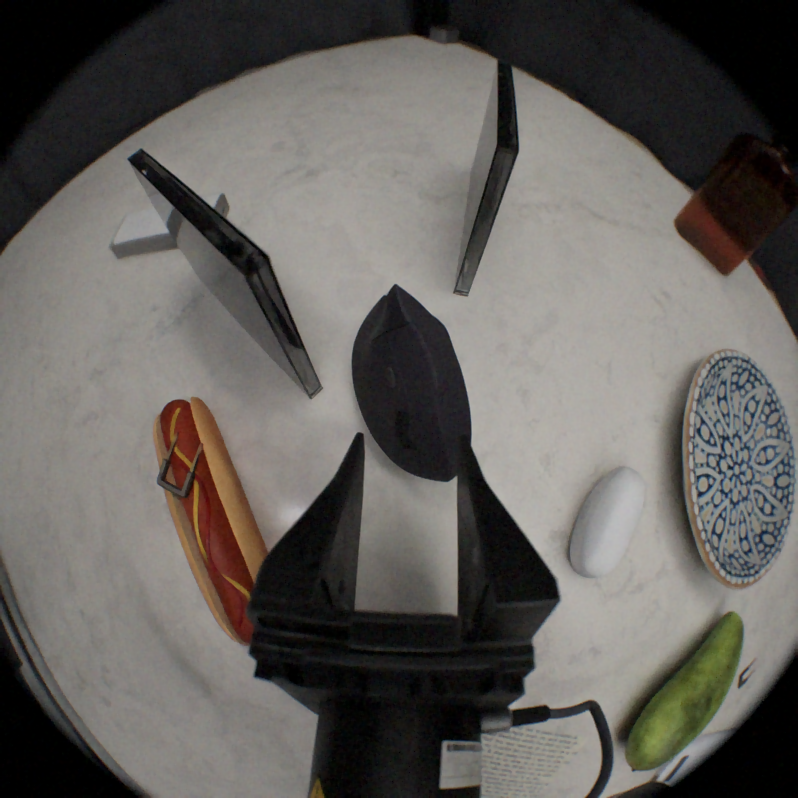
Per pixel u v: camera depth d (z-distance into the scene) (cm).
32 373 21.9
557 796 13.7
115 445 20.8
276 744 15.5
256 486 20.7
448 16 38.8
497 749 15.8
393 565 19.8
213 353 23.0
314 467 21.2
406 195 27.8
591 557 17.4
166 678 16.2
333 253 25.6
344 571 12.6
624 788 13.0
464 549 13.5
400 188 28.0
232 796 13.0
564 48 31.9
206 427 18.9
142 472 20.4
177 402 19.2
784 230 22.8
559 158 31.3
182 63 28.7
